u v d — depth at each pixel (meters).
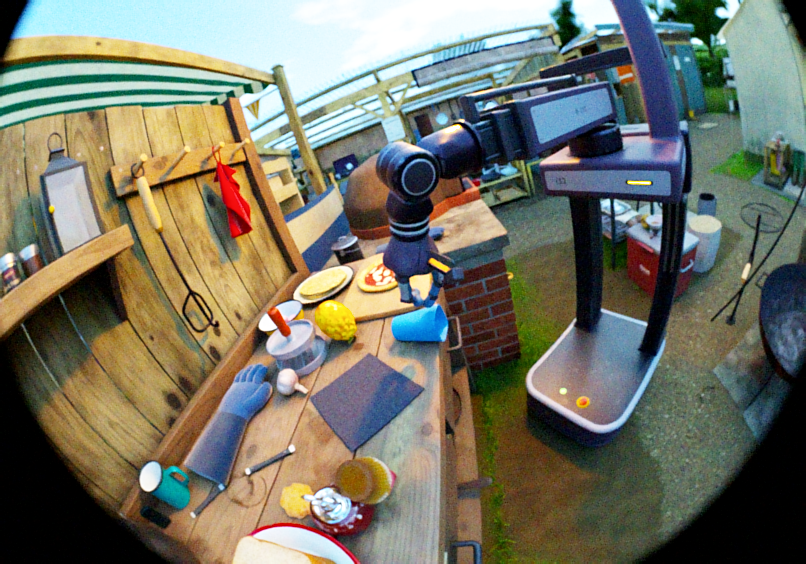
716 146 2.029
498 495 0.527
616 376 0.630
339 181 5.801
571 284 1.552
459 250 1.001
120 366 0.222
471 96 0.366
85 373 0.132
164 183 0.488
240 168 0.820
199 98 1.481
